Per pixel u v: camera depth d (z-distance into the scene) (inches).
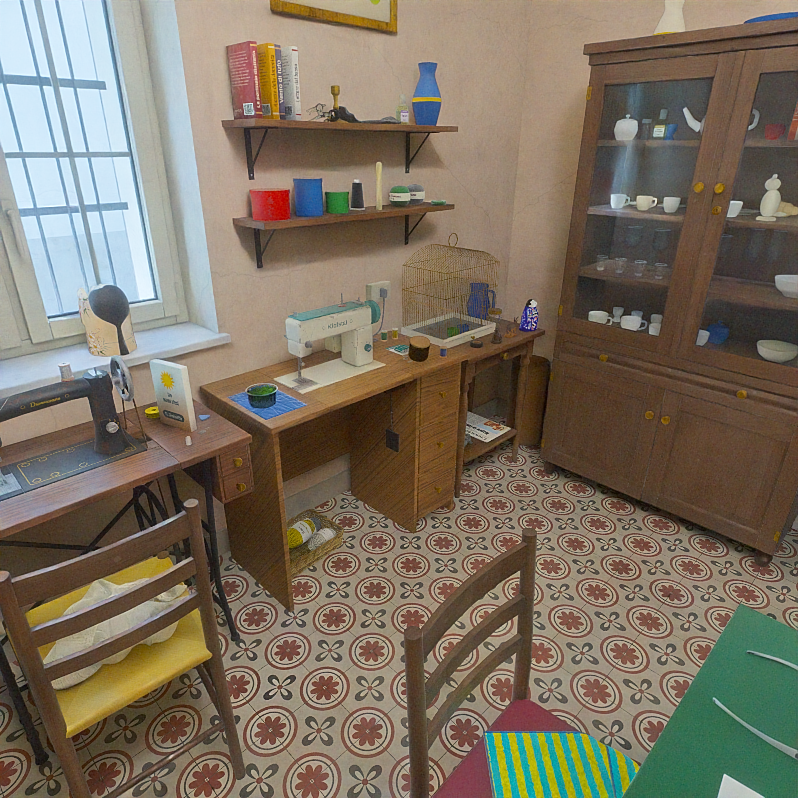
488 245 116.53
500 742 43.76
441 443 91.65
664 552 91.74
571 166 107.26
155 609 52.23
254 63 64.75
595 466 103.86
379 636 75.88
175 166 73.60
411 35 86.69
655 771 30.67
